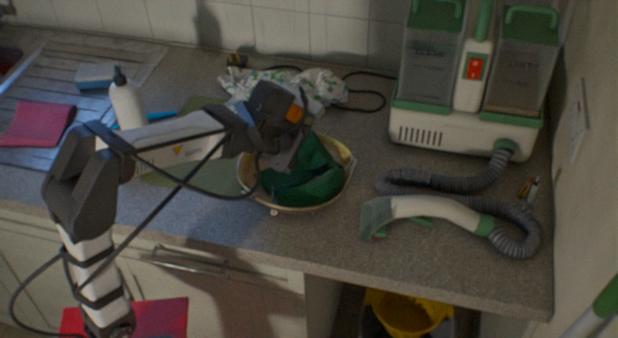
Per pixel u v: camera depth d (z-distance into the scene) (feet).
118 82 3.986
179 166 4.143
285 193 3.691
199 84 4.825
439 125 3.962
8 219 4.485
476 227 3.563
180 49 5.186
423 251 3.587
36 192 4.021
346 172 3.893
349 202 3.880
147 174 4.096
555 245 3.550
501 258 3.536
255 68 4.961
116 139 2.462
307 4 4.640
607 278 2.474
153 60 5.065
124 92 4.008
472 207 3.722
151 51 5.162
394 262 3.535
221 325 4.806
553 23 3.464
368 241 3.650
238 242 3.672
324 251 3.605
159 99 4.699
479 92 3.756
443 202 3.502
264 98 3.045
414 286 3.437
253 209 3.860
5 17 5.287
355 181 4.012
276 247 3.637
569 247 3.211
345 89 4.475
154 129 2.672
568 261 3.180
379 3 4.471
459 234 3.671
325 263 3.543
